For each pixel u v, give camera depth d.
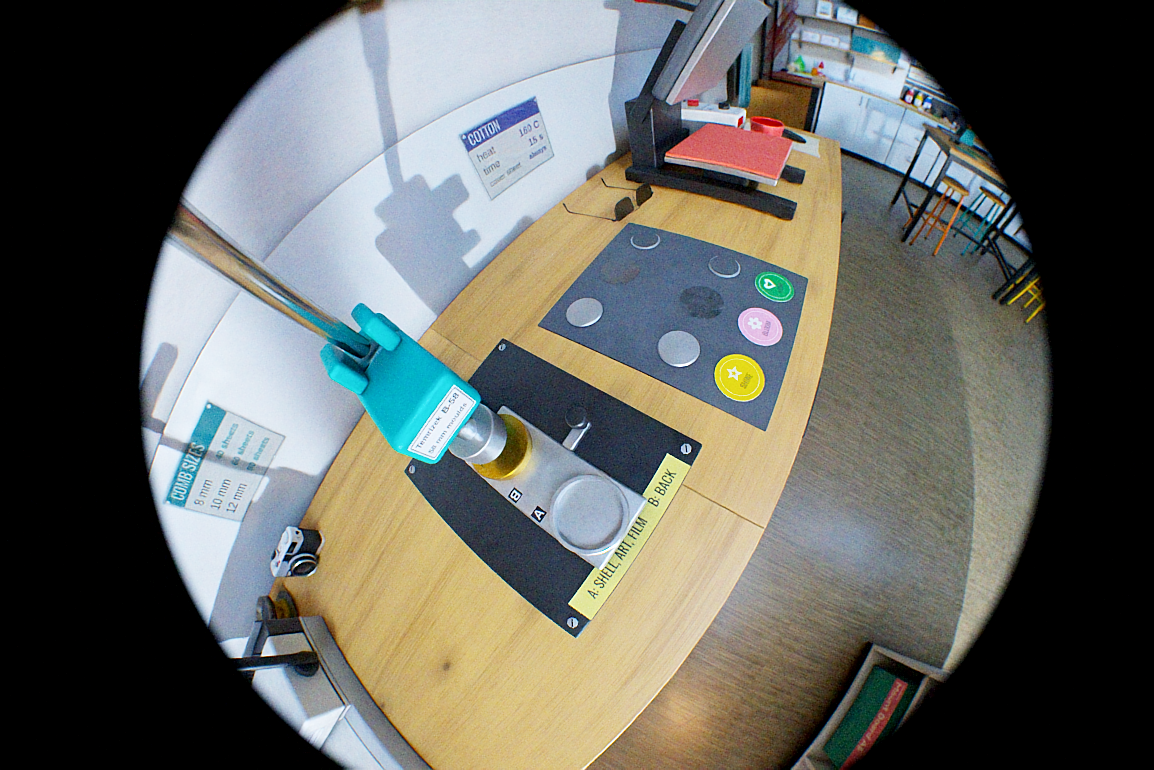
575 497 0.280
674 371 0.362
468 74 0.295
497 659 0.239
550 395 0.369
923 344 1.104
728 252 0.442
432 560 0.306
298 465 0.344
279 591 0.299
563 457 0.314
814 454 1.045
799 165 0.577
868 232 1.568
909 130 1.415
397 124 0.271
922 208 1.152
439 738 0.183
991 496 0.640
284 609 0.264
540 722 0.196
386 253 0.364
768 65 1.424
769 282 0.397
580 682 0.218
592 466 0.305
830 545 0.862
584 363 0.396
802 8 1.208
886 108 1.422
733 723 0.611
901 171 1.842
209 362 0.180
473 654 0.244
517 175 0.489
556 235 0.551
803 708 0.564
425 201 0.373
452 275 0.494
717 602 0.237
